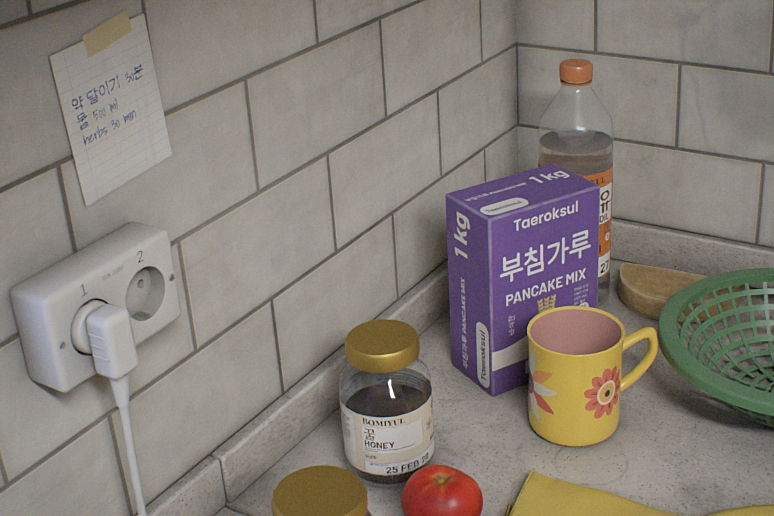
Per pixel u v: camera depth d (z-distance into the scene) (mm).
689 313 1045
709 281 1071
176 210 819
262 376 953
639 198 1251
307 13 912
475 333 1044
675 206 1229
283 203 933
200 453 898
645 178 1236
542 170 1062
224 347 900
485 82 1213
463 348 1074
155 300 770
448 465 955
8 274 692
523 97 1284
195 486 882
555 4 1213
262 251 920
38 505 749
